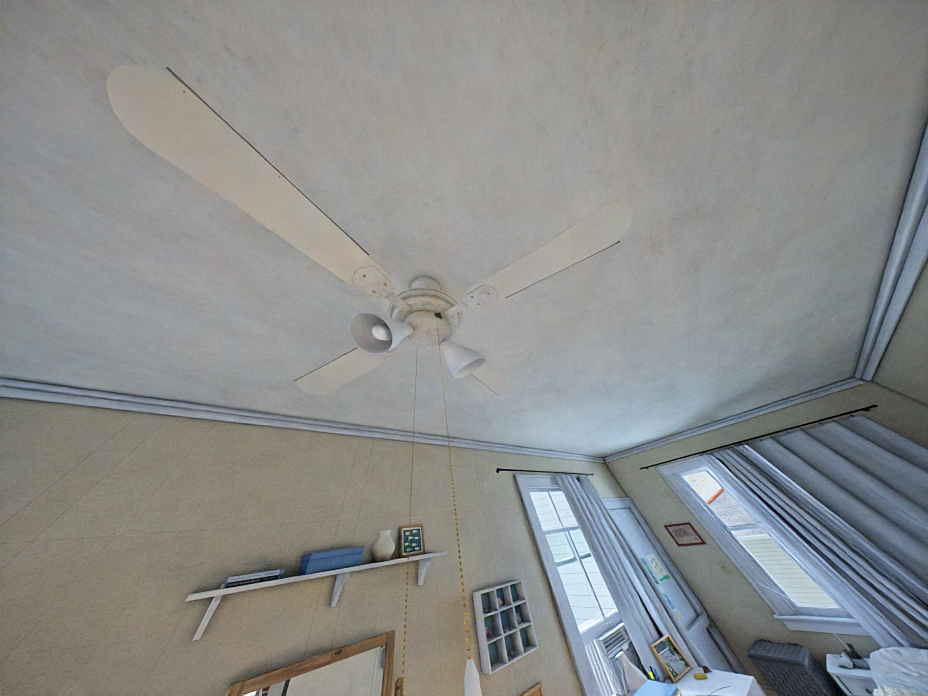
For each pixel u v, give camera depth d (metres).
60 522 0.986
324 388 0.954
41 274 0.826
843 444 2.492
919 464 2.174
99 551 0.987
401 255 0.932
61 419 1.190
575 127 0.698
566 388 1.999
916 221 1.068
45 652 0.800
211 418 1.522
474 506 2.134
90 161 0.629
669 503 3.400
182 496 1.223
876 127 0.793
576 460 3.791
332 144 0.662
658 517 3.427
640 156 0.774
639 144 0.749
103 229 0.748
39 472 1.046
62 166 0.630
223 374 1.338
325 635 1.148
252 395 1.526
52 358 1.107
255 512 1.328
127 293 0.914
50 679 0.775
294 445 1.690
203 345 1.158
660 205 0.906
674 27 0.576
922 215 1.042
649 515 3.513
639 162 0.787
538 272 0.664
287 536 1.328
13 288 0.850
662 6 0.550
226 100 0.578
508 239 0.935
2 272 0.806
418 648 1.288
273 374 1.391
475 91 0.617
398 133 0.661
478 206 0.830
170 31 0.497
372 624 1.259
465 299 0.693
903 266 1.284
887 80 0.703
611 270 1.113
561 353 1.590
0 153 0.599
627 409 2.565
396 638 1.270
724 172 0.843
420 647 1.294
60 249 0.775
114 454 1.201
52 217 0.709
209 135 0.384
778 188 0.911
